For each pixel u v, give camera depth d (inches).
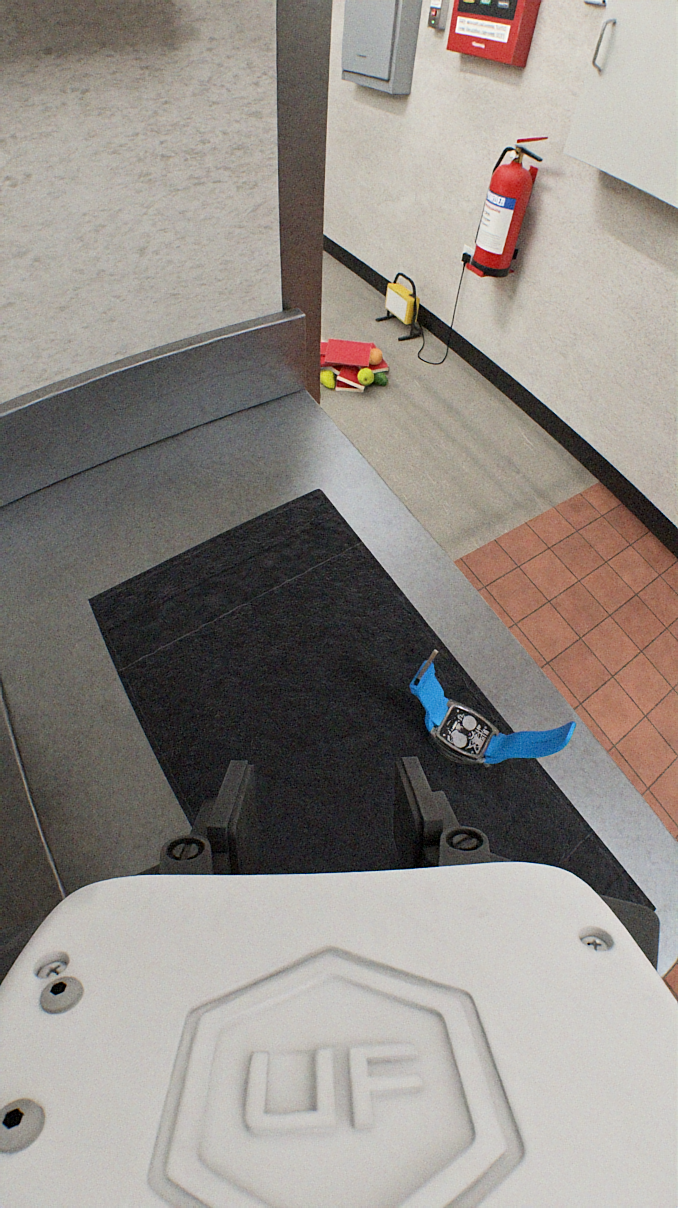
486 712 14.82
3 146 9.77
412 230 80.99
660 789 48.07
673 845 13.08
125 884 2.87
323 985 2.24
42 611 15.10
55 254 12.86
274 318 18.83
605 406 65.89
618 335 58.82
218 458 19.57
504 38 45.82
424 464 70.34
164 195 13.45
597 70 37.30
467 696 15.05
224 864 4.24
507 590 60.08
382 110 71.14
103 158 11.56
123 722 13.56
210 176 13.78
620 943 2.48
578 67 43.65
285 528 17.80
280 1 10.41
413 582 17.30
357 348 75.18
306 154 14.81
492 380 82.85
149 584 15.97
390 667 15.33
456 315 82.71
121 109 10.78
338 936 2.56
